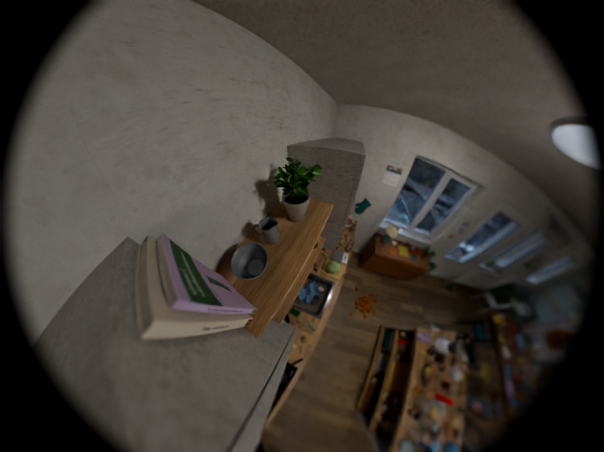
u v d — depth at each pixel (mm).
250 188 360
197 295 83
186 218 182
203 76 81
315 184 520
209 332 78
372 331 1018
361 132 936
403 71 140
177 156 126
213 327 86
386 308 1251
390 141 827
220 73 101
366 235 1847
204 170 194
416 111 418
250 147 293
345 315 1316
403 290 1404
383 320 1107
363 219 1678
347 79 330
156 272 66
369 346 844
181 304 54
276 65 185
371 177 1215
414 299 1197
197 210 206
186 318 56
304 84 343
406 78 168
